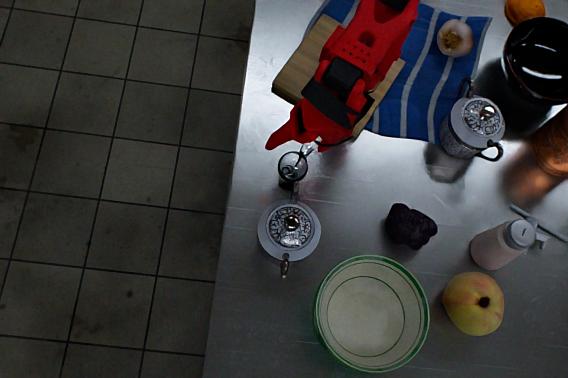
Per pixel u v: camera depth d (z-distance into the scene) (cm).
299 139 68.2
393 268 72.4
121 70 178.4
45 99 172.4
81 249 158.4
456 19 90.9
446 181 86.6
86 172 166.0
